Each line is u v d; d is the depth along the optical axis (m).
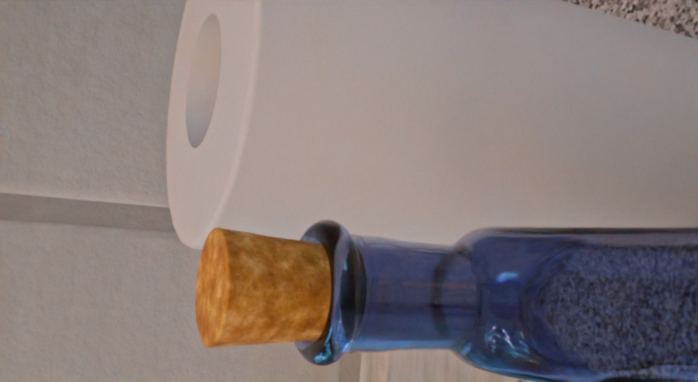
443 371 0.400
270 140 0.187
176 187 0.245
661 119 0.245
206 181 0.210
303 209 0.204
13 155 0.329
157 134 0.359
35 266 0.330
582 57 0.235
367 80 0.195
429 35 0.207
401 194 0.211
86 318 0.338
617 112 0.236
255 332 0.129
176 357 0.356
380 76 0.197
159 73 0.362
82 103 0.344
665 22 0.353
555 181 0.230
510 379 0.420
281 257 0.131
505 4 0.232
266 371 0.376
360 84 0.195
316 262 0.135
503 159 0.219
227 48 0.204
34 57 0.336
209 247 0.137
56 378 0.331
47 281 0.332
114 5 0.354
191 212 0.223
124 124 0.352
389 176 0.206
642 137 0.242
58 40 0.341
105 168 0.347
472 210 0.224
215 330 0.127
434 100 0.205
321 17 0.191
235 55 0.196
